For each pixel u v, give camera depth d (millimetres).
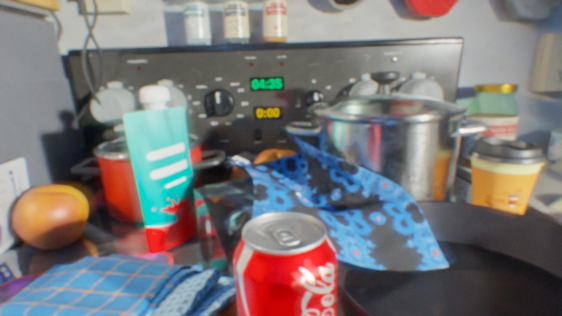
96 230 474
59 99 577
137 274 291
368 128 411
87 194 616
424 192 429
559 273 332
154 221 399
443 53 638
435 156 419
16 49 485
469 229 396
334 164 439
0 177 407
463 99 741
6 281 363
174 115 435
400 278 337
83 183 669
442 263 352
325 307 189
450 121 416
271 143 685
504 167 390
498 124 642
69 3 677
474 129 460
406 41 634
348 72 646
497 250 380
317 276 180
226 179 675
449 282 329
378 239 355
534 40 707
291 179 522
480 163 411
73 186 664
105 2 644
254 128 675
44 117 539
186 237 431
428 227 380
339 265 334
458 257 370
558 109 750
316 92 635
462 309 292
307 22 692
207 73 644
